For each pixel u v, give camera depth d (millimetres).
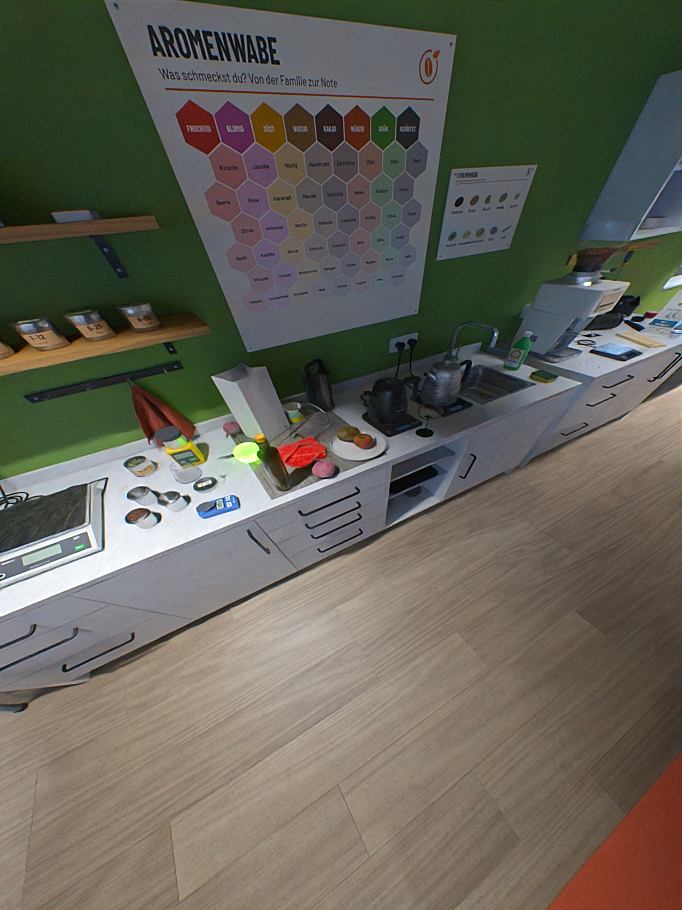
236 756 1027
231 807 939
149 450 1146
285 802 939
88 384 891
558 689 1105
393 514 1635
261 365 1121
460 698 1105
